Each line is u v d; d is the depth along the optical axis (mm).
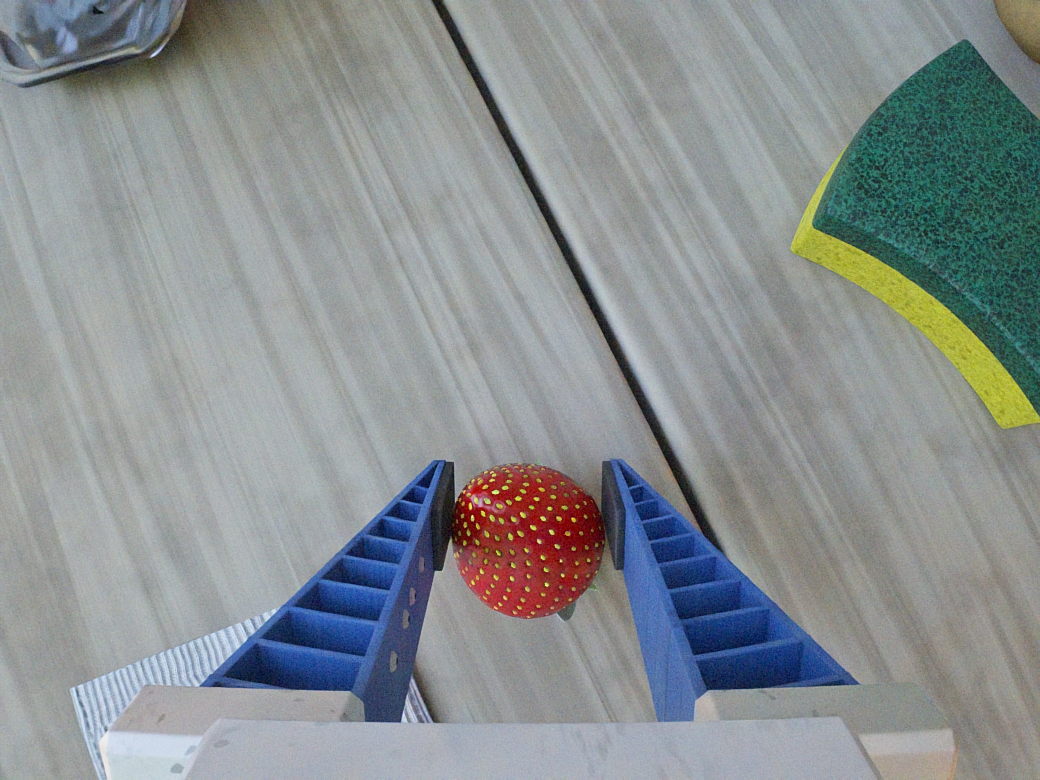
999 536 200
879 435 205
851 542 200
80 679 191
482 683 192
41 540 197
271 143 219
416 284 211
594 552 173
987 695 193
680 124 221
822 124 222
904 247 186
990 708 192
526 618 177
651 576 127
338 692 88
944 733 78
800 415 206
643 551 136
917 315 205
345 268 212
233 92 222
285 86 222
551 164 218
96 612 194
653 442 205
